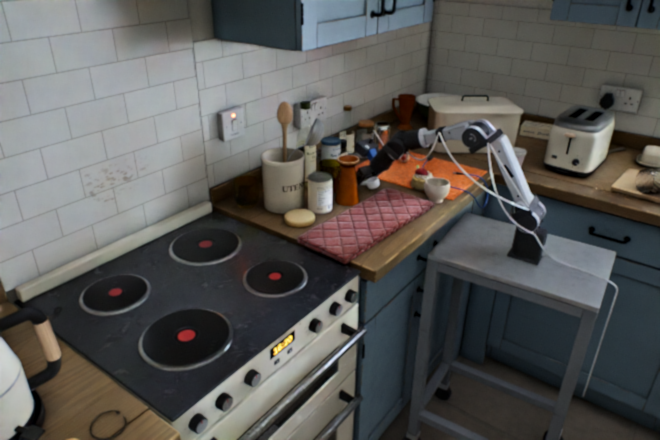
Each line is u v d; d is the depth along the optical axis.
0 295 1.218
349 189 1.675
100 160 1.334
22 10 1.092
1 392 0.839
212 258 1.414
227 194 1.724
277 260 1.409
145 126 1.411
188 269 1.381
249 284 1.311
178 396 1.003
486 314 2.249
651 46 2.036
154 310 1.230
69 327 1.173
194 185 1.611
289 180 1.590
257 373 1.107
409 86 2.526
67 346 1.108
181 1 1.388
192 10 1.433
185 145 1.539
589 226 1.848
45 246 1.283
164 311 1.227
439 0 2.468
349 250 1.421
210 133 1.602
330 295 1.291
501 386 1.995
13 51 1.101
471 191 1.803
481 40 2.413
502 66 2.401
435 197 1.696
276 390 1.219
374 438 1.834
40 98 1.172
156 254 1.443
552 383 2.266
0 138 1.130
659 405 1.941
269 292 1.283
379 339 1.635
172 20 1.383
